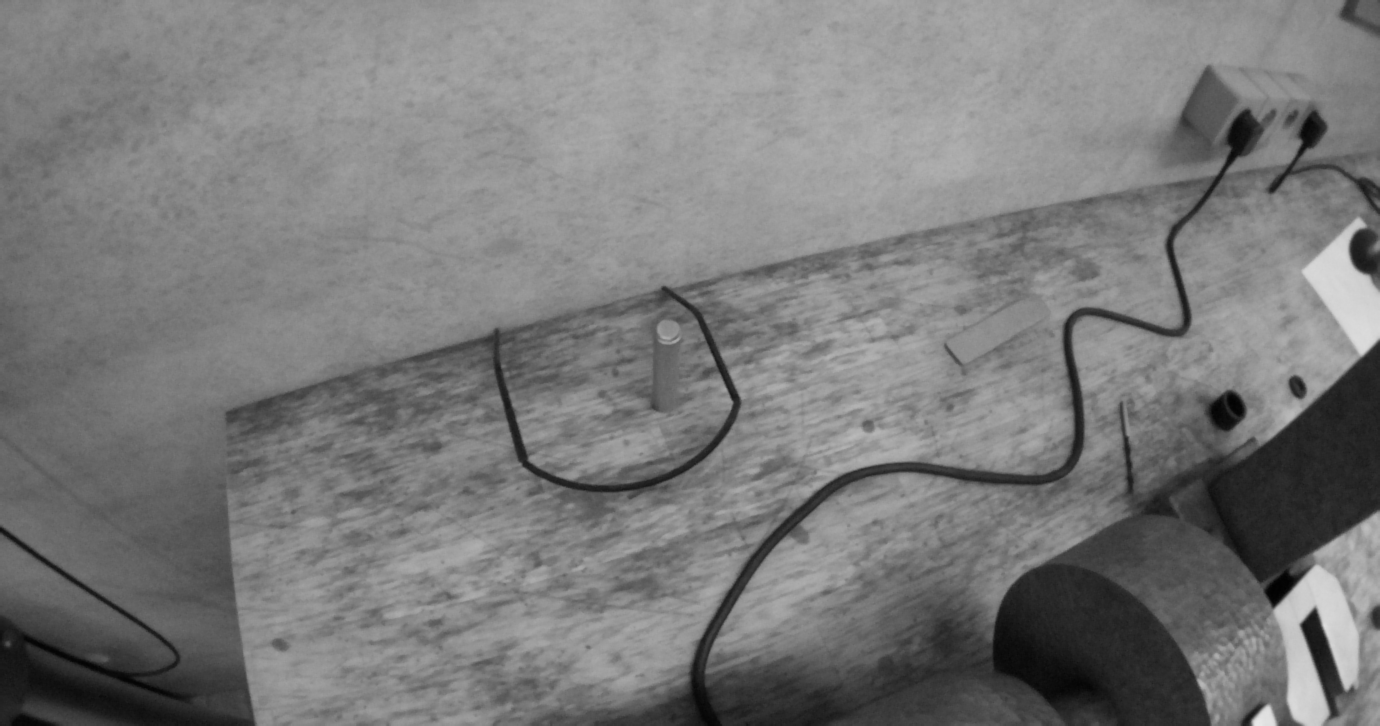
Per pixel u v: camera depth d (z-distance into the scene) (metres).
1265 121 0.572
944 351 0.540
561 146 0.411
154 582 0.666
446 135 0.373
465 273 0.471
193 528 0.603
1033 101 0.510
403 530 0.443
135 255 0.337
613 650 0.410
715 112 0.428
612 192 0.458
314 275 0.417
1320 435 0.317
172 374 0.429
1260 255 0.648
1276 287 0.621
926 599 0.433
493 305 0.509
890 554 0.450
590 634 0.415
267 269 0.396
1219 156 0.694
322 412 0.486
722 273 0.573
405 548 0.436
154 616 0.742
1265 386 0.541
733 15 0.369
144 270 0.349
